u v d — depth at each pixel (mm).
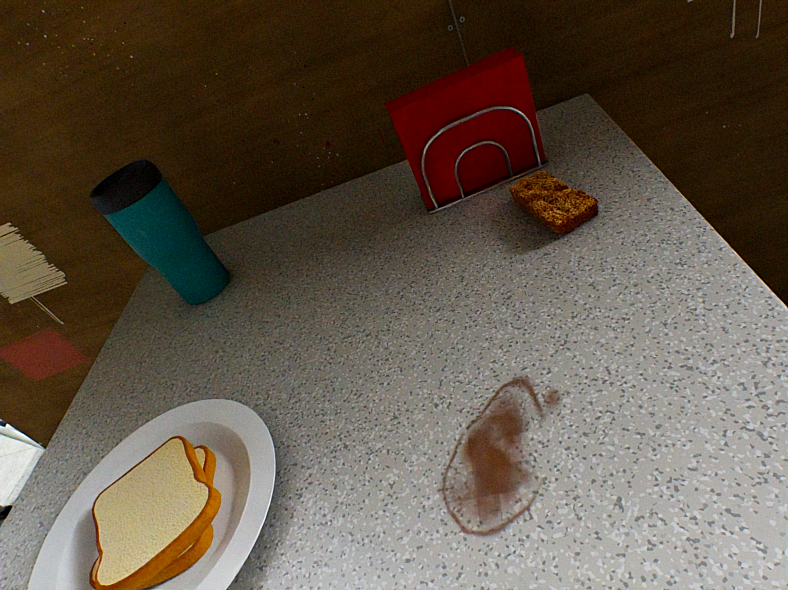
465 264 511
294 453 418
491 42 658
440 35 653
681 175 783
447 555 313
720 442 300
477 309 459
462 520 325
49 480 513
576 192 501
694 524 275
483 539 312
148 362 603
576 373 372
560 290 437
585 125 616
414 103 528
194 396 523
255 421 439
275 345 533
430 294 498
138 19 639
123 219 565
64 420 582
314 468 400
